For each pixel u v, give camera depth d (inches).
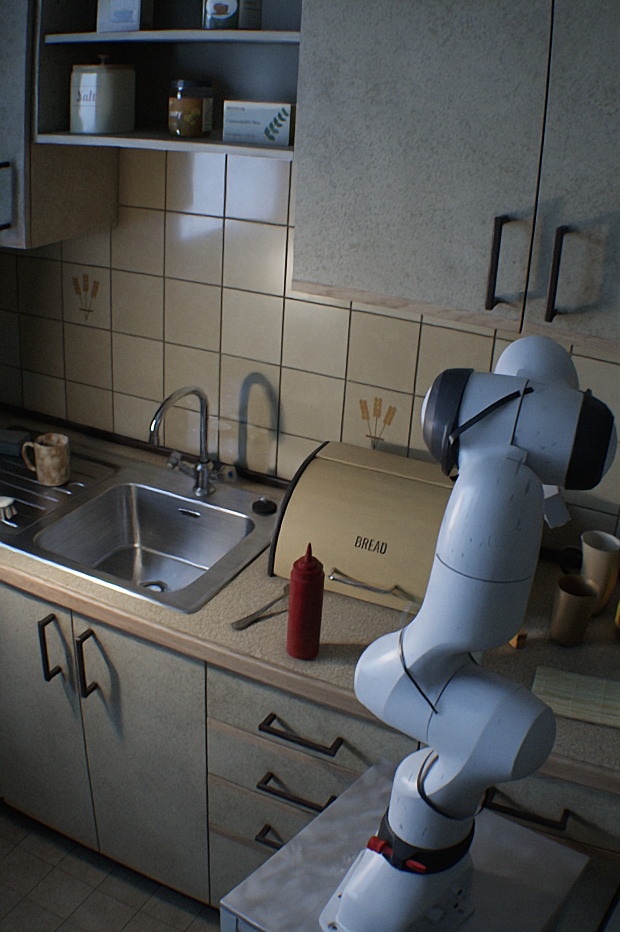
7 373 92.47
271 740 62.16
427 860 41.82
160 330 81.84
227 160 72.86
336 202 56.95
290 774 62.44
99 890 78.14
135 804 72.10
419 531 64.56
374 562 64.92
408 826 41.87
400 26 50.83
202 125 63.13
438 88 51.35
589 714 54.37
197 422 83.63
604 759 51.01
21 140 66.04
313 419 78.07
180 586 77.02
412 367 72.32
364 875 42.94
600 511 69.52
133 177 77.35
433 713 38.91
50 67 65.12
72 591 64.64
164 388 84.07
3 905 74.65
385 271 57.20
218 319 78.71
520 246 52.78
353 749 58.92
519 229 52.43
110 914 75.59
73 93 65.05
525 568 36.31
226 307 77.92
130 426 87.38
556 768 51.32
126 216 79.12
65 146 70.43
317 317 74.45
